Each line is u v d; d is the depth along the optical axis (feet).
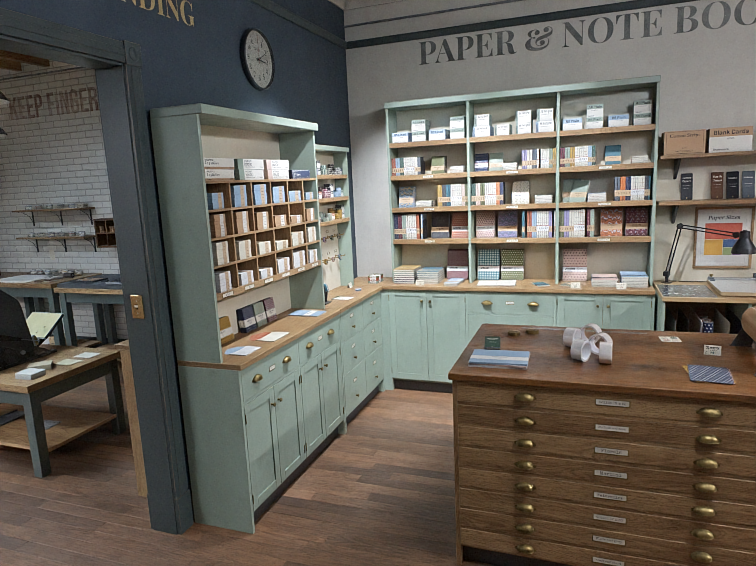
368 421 13.872
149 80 8.883
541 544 8.036
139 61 8.571
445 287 14.738
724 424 6.944
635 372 7.672
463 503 8.344
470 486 8.264
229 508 9.668
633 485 7.446
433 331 15.137
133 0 8.540
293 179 11.366
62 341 19.151
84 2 7.716
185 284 9.148
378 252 16.772
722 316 12.874
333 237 14.812
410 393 15.558
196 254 8.969
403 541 9.192
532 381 7.615
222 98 10.664
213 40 10.380
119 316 20.734
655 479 7.335
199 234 8.881
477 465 8.160
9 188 21.508
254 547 9.228
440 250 16.014
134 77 8.496
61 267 21.301
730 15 12.805
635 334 9.435
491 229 15.103
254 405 9.553
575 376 7.633
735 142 12.506
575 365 8.067
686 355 8.260
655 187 13.198
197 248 8.942
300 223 11.675
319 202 13.485
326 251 14.778
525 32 14.335
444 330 15.031
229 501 9.640
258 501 9.723
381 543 9.169
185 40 9.660
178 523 9.631
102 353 13.498
